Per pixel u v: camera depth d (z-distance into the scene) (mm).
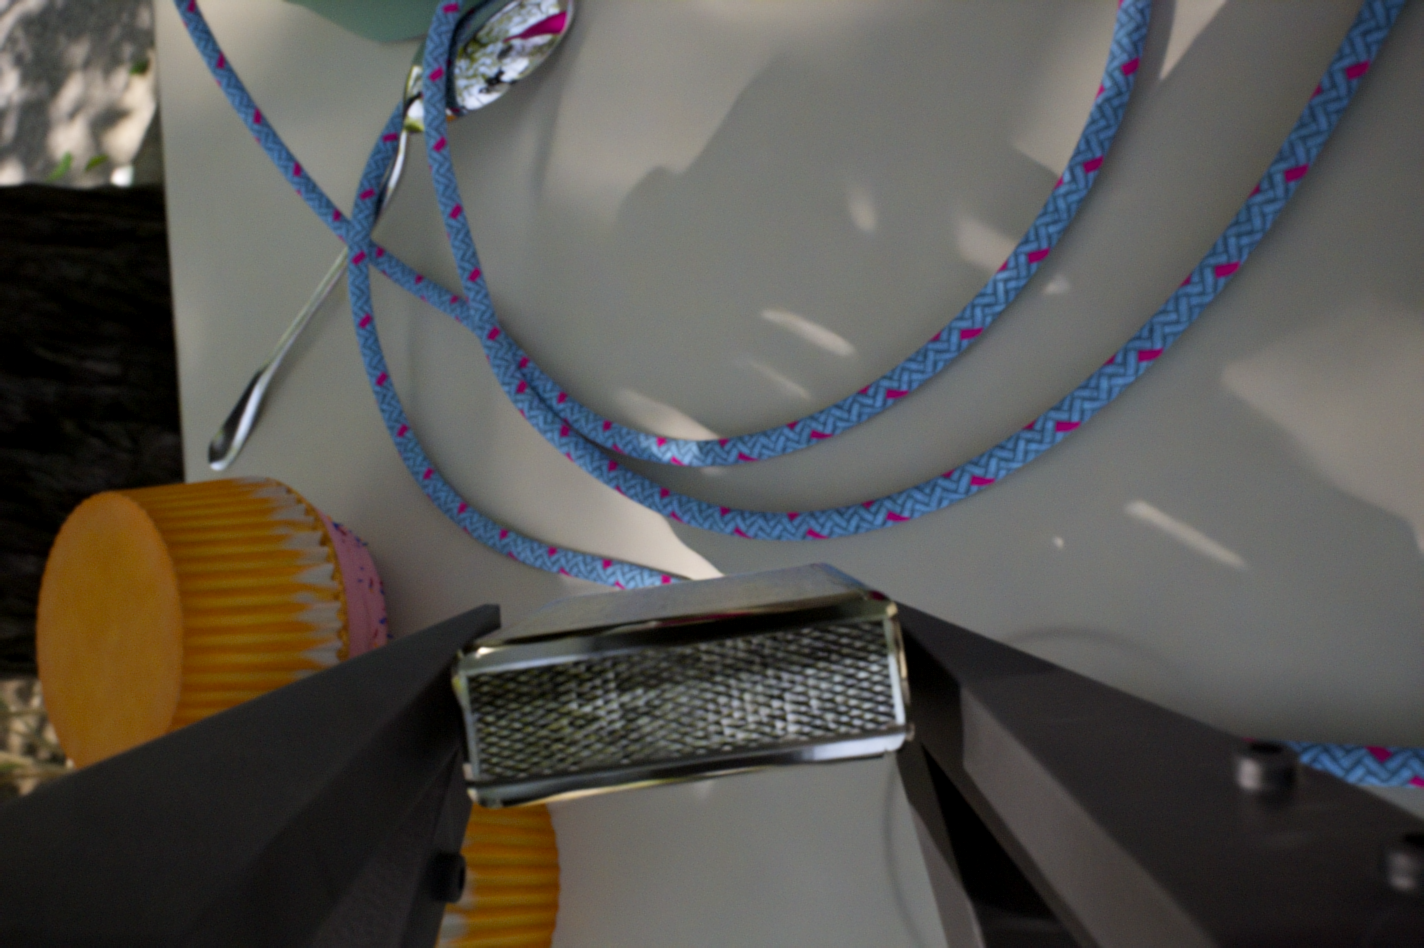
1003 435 208
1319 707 172
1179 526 188
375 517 303
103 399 1227
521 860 241
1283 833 84
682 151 264
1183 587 186
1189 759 96
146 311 1280
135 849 83
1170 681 185
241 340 353
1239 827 85
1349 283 180
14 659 1340
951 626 132
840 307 232
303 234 344
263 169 363
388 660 122
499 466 280
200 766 96
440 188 283
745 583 151
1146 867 80
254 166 366
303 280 340
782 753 114
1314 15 190
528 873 241
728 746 114
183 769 95
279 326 343
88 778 93
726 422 244
